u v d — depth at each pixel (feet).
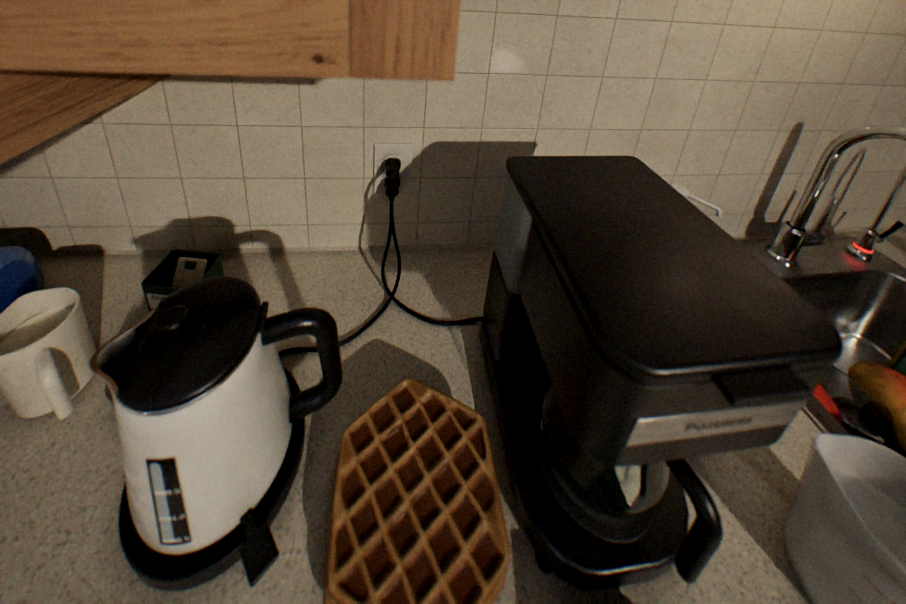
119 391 0.862
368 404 1.416
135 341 1.041
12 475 1.141
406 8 0.678
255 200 2.010
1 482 1.123
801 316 0.786
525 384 1.410
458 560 0.946
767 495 1.199
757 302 0.817
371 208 2.102
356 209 2.095
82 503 1.097
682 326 0.753
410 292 1.918
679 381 0.672
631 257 0.934
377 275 2.009
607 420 0.744
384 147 1.954
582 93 1.981
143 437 0.856
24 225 1.926
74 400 1.355
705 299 0.820
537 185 1.224
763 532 1.112
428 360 1.590
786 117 2.180
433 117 1.942
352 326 1.720
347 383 1.483
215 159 1.902
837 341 0.732
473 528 1.010
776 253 2.271
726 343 0.720
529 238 1.134
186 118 1.811
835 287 2.205
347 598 0.876
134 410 0.842
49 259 1.958
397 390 1.334
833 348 0.718
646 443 0.752
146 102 1.764
